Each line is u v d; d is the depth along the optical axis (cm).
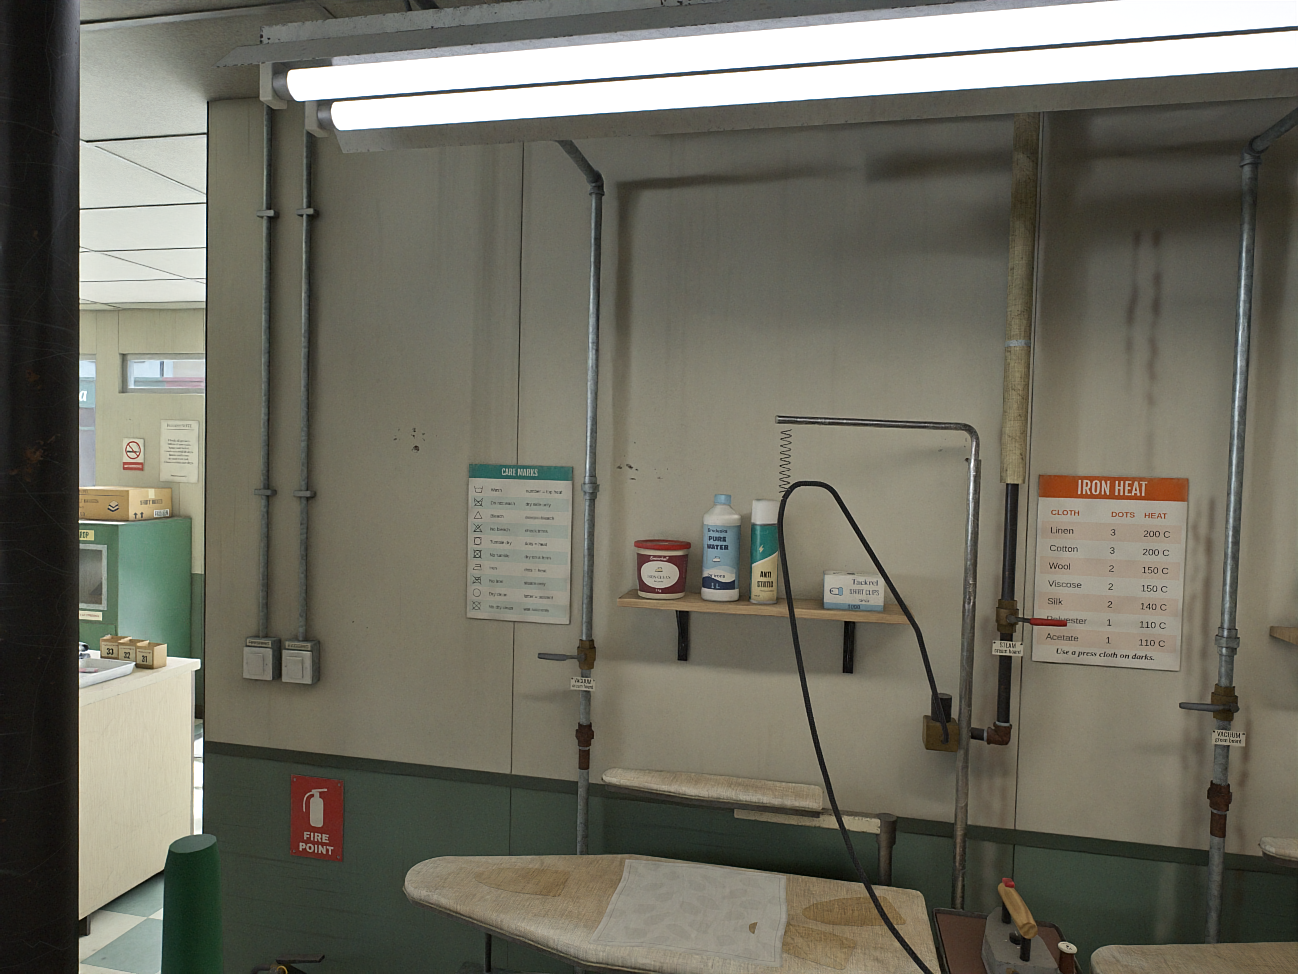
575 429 208.0
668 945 156.8
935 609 191.0
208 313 229.3
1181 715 180.9
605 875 183.0
